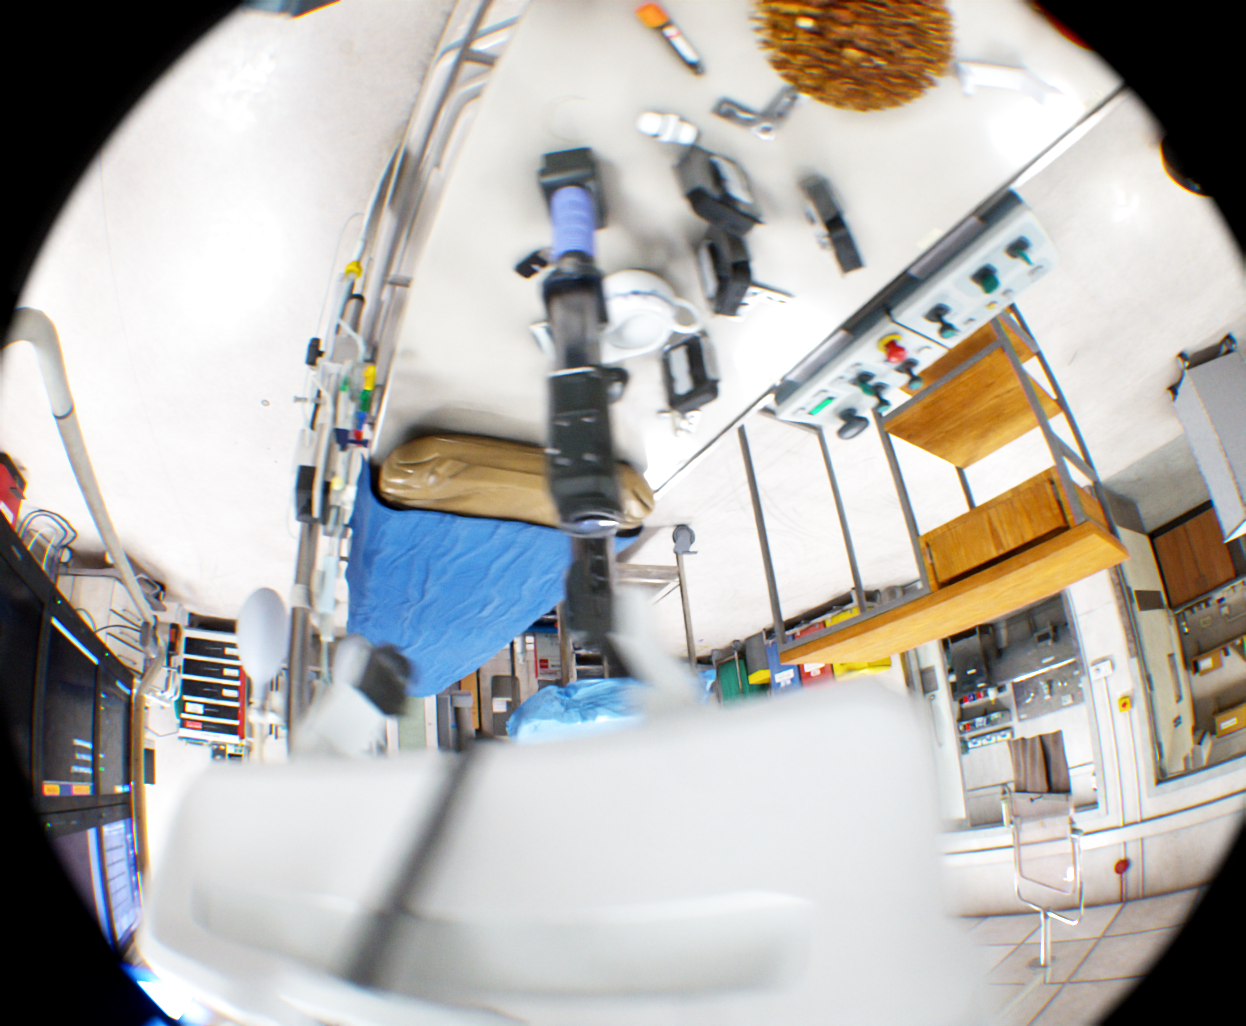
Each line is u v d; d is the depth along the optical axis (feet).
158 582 10.357
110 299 3.754
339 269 4.475
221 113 2.639
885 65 0.879
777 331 2.289
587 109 1.319
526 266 1.821
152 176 2.833
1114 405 7.544
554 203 1.412
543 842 0.311
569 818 0.319
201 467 6.818
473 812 0.338
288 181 3.460
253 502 7.952
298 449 2.406
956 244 1.859
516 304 2.020
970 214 1.725
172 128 2.537
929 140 1.395
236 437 6.398
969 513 4.265
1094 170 3.562
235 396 5.691
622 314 1.824
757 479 9.159
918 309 2.124
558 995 0.243
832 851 0.259
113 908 2.268
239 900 0.322
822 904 0.240
